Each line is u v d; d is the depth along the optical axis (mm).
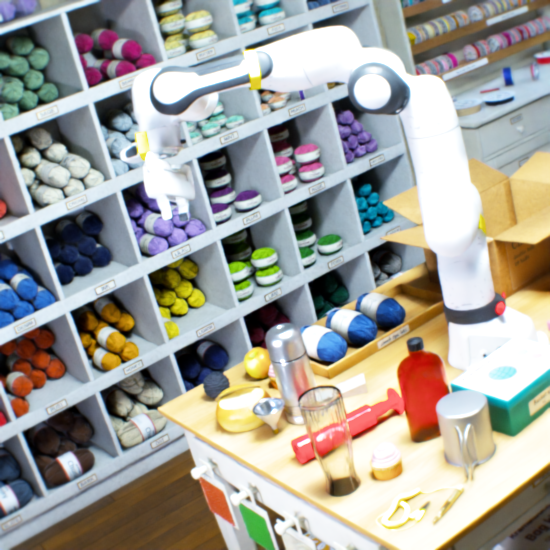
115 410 3618
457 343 2102
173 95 1918
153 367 3719
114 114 3482
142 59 3298
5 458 3430
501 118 4163
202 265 3735
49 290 3308
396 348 2286
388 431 1964
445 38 4311
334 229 4064
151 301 3446
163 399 3782
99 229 3481
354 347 2338
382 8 4212
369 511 1732
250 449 2035
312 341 2282
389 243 4337
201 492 3363
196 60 3372
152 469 3587
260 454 2007
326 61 1899
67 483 3447
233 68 1904
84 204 3231
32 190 3353
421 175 1967
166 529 3203
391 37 4249
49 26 3182
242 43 3463
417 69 4297
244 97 3591
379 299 2370
